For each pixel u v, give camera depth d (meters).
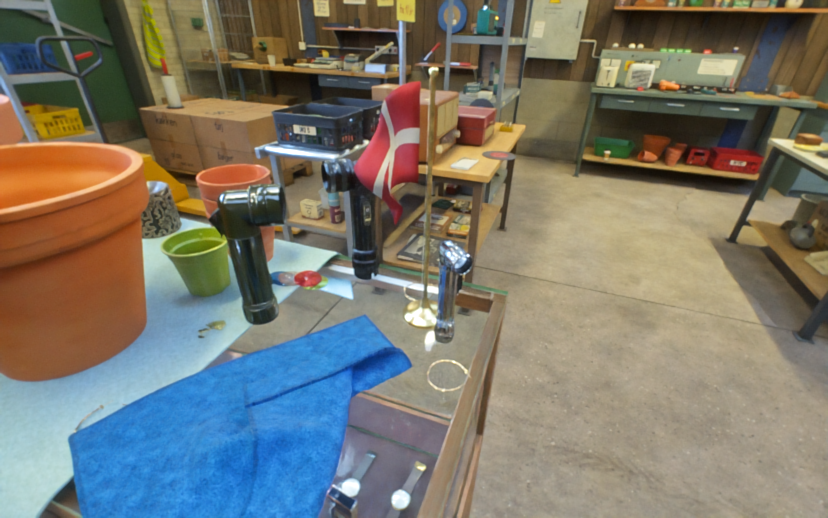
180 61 5.100
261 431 0.357
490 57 3.528
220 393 0.444
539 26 4.133
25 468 0.362
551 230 3.039
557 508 1.232
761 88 3.885
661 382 1.707
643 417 1.544
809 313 2.191
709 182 4.248
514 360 1.795
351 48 5.058
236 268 0.506
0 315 0.377
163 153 3.563
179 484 0.348
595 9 4.038
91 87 4.435
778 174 4.108
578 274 2.477
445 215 2.680
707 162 4.120
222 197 0.460
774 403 1.626
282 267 0.687
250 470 0.360
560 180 4.138
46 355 0.428
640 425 1.511
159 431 0.400
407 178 0.488
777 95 3.688
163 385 0.453
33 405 0.422
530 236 2.934
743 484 1.320
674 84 3.742
